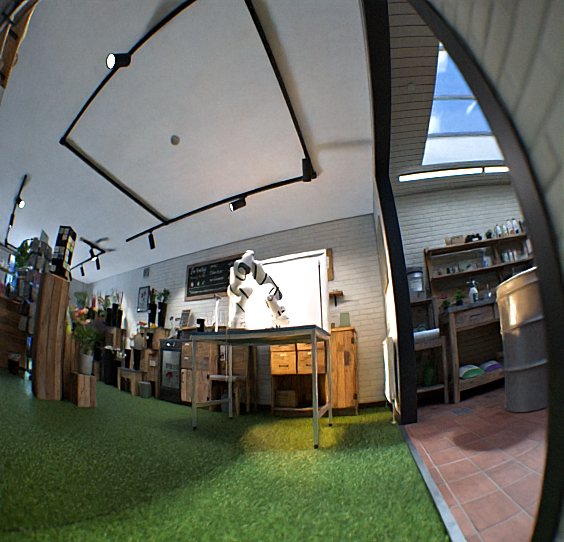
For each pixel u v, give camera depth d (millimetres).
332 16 1246
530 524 230
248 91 1818
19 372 1797
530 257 2389
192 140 2234
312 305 2689
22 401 1024
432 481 792
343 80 1725
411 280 2838
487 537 316
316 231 3818
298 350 3008
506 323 1313
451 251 2926
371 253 3433
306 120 2127
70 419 1265
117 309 4772
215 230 3924
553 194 177
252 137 2294
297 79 1736
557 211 174
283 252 3929
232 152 2456
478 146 2582
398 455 1233
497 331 2473
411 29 1352
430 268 2993
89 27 908
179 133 2123
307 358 2925
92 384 1928
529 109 187
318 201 3326
